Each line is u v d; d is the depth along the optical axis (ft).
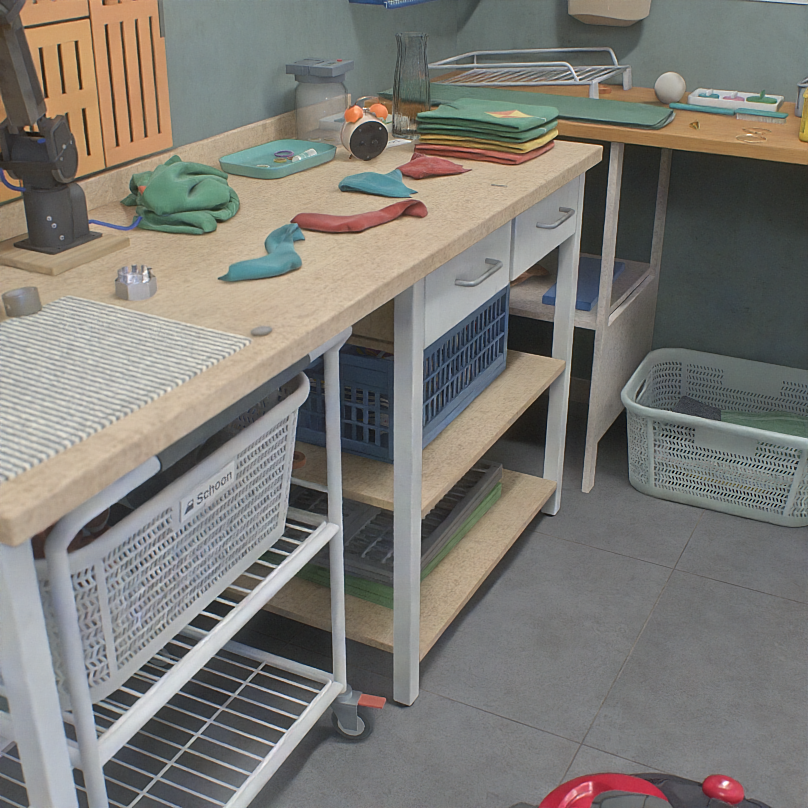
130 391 3.763
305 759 6.099
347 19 7.787
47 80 5.311
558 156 6.940
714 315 9.321
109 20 5.597
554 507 8.351
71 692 3.936
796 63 8.241
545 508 8.391
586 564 7.839
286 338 4.228
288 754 5.625
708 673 6.767
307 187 6.227
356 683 6.679
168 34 6.134
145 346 4.117
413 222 5.618
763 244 8.894
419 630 6.624
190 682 6.674
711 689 6.633
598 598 7.472
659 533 8.207
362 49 8.059
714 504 8.445
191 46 6.334
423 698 6.561
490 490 7.824
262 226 5.546
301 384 5.188
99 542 3.966
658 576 7.706
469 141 6.830
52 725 3.550
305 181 6.347
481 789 5.903
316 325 4.363
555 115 6.941
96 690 4.325
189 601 4.981
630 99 8.371
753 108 7.961
